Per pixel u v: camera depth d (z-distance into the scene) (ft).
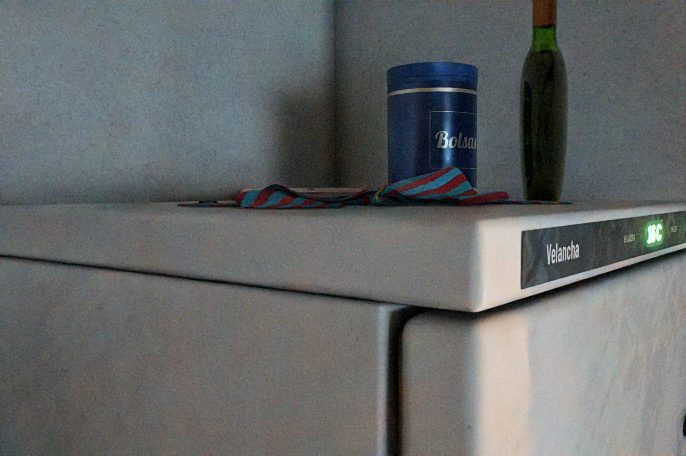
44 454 2.124
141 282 1.761
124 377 1.830
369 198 2.142
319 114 4.124
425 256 1.220
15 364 2.215
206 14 3.422
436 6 3.761
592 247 1.590
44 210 2.071
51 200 2.816
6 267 2.222
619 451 1.815
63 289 2.005
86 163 2.934
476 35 3.619
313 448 1.412
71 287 1.977
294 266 1.421
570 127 3.329
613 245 1.713
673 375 2.266
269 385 1.485
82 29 2.900
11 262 2.200
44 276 2.071
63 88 2.842
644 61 3.103
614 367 1.758
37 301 2.105
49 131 2.800
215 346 1.591
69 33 2.855
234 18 3.568
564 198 3.364
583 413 1.583
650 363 2.033
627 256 1.810
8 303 2.226
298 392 1.431
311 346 1.402
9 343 2.235
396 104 2.794
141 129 3.145
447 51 3.732
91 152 2.951
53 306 2.046
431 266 1.213
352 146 4.172
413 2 3.852
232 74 3.569
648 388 2.024
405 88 2.751
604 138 3.230
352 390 1.340
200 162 3.421
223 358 1.575
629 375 1.866
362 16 4.079
